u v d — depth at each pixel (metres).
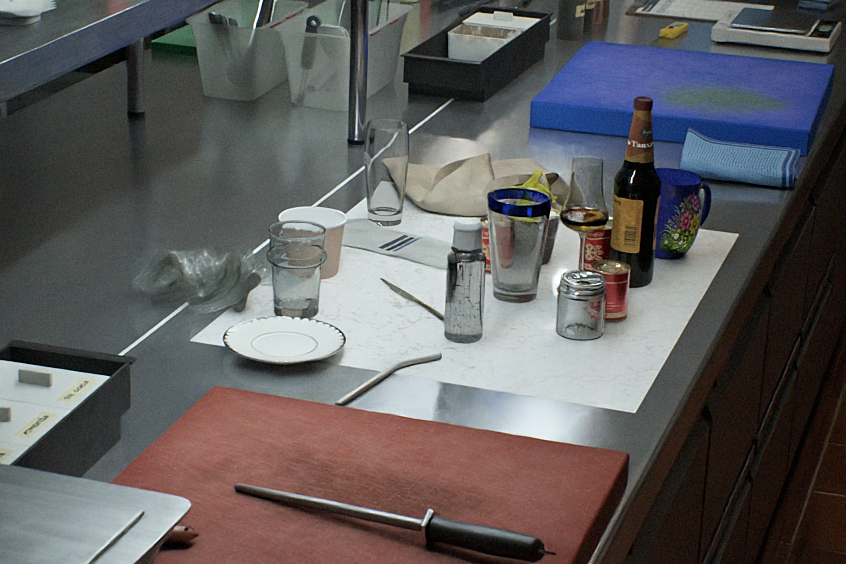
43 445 2.076
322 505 2.012
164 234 2.971
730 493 3.160
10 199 3.104
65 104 3.647
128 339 2.569
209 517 2.005
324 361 2.521
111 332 2.590
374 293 2.762
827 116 3.760
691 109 3.579
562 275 2.624
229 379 2.457
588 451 2.187
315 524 1.999
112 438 2.255
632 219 2.771
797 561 3.812
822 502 4.062
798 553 3.844
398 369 2.505
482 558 1.943
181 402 2.385
